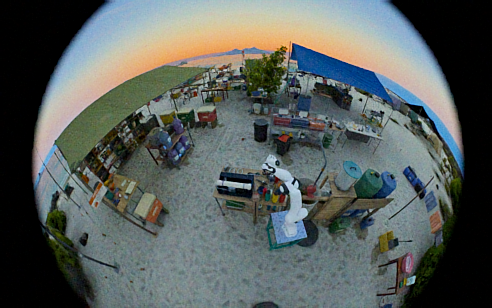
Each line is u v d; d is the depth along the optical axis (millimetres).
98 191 913
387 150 3596
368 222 1741
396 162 3104
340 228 1755
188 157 3528
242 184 1666
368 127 3181
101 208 2202
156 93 2006
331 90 7291
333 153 3477
